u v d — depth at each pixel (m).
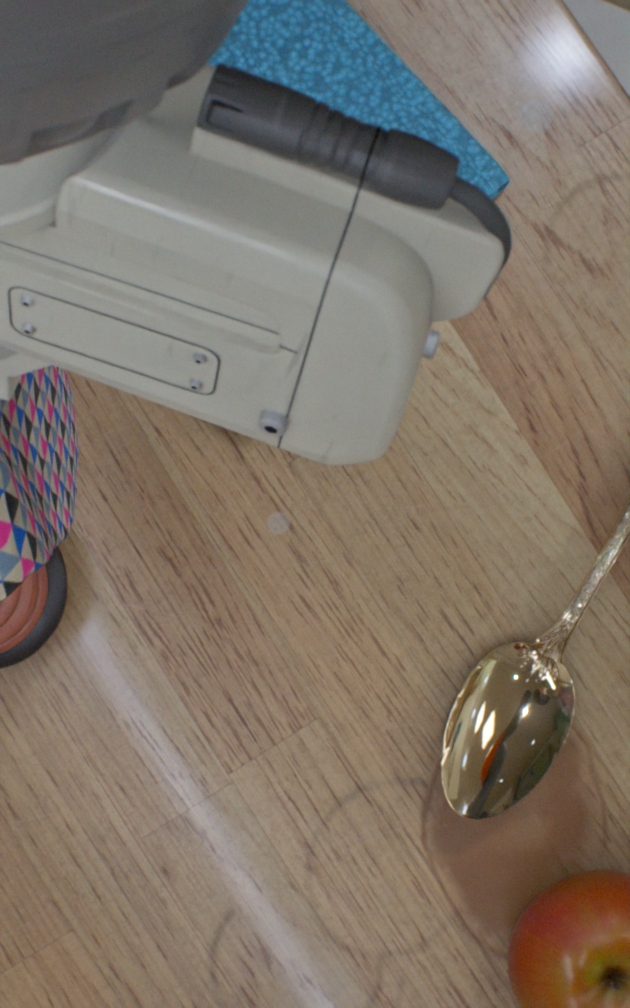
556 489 0.575
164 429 0.575
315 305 0.256
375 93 0.572
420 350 0.275
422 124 0.571
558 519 0.574
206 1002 0.560
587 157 0.584
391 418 0.287
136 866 0.563
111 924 0.562
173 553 0.572
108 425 0.575
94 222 0.252
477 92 0.586
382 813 0.566
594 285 0.581
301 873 0.564
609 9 1.513
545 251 0.581
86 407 0.575
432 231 0.250
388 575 0.572
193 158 0.249
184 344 0.283
